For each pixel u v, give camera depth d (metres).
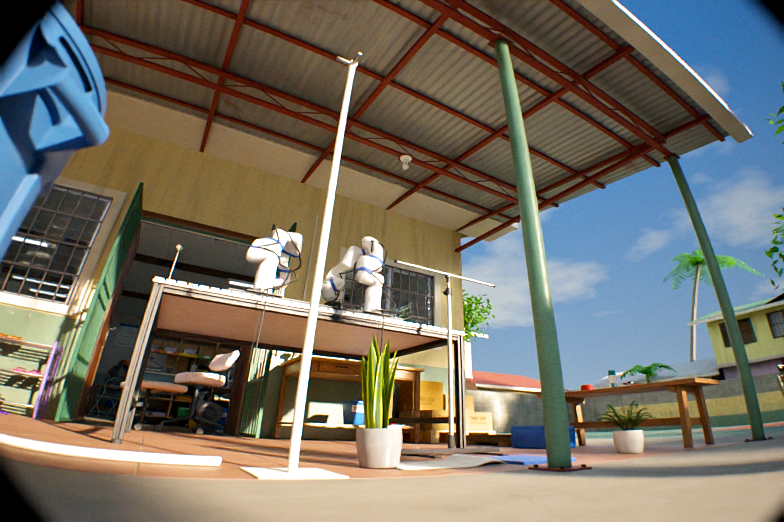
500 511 0.583
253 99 2.951
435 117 3.433
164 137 3.840
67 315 2.909
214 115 3.523
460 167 3.980
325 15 2.465
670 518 0.473
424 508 0.606
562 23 2.387
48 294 8.854
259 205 4.199
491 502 0.661
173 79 3.112
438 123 3.512
